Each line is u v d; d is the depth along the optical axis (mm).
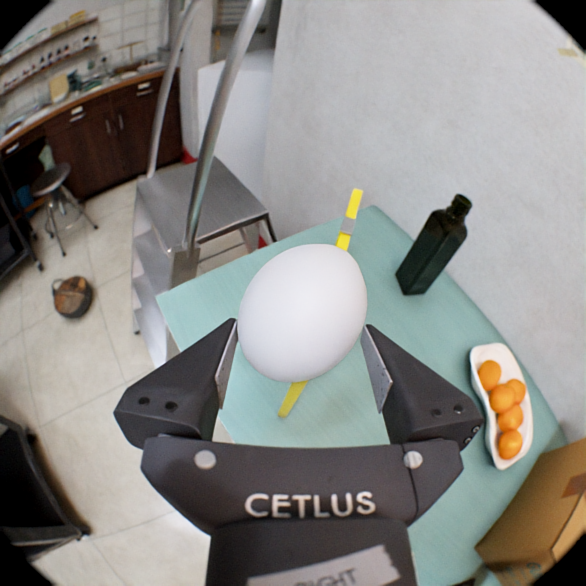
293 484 62
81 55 1058
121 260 1460
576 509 126
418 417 86
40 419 870
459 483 350
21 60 630
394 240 653
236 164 1423
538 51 176
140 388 90
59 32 666
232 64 308
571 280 341
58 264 1379
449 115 428
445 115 435
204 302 497
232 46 288
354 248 618
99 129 1337
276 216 1208
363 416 417
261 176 1456
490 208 457
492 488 338
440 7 265
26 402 887
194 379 100
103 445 909
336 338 127
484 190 450
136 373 1129
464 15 242
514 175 377
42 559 357
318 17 498
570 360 374
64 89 1043
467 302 577
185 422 80
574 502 143
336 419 410
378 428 407
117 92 1220
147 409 82
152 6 1068
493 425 413
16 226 1001
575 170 254
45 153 1214
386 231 667
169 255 560
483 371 429
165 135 1723
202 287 514
